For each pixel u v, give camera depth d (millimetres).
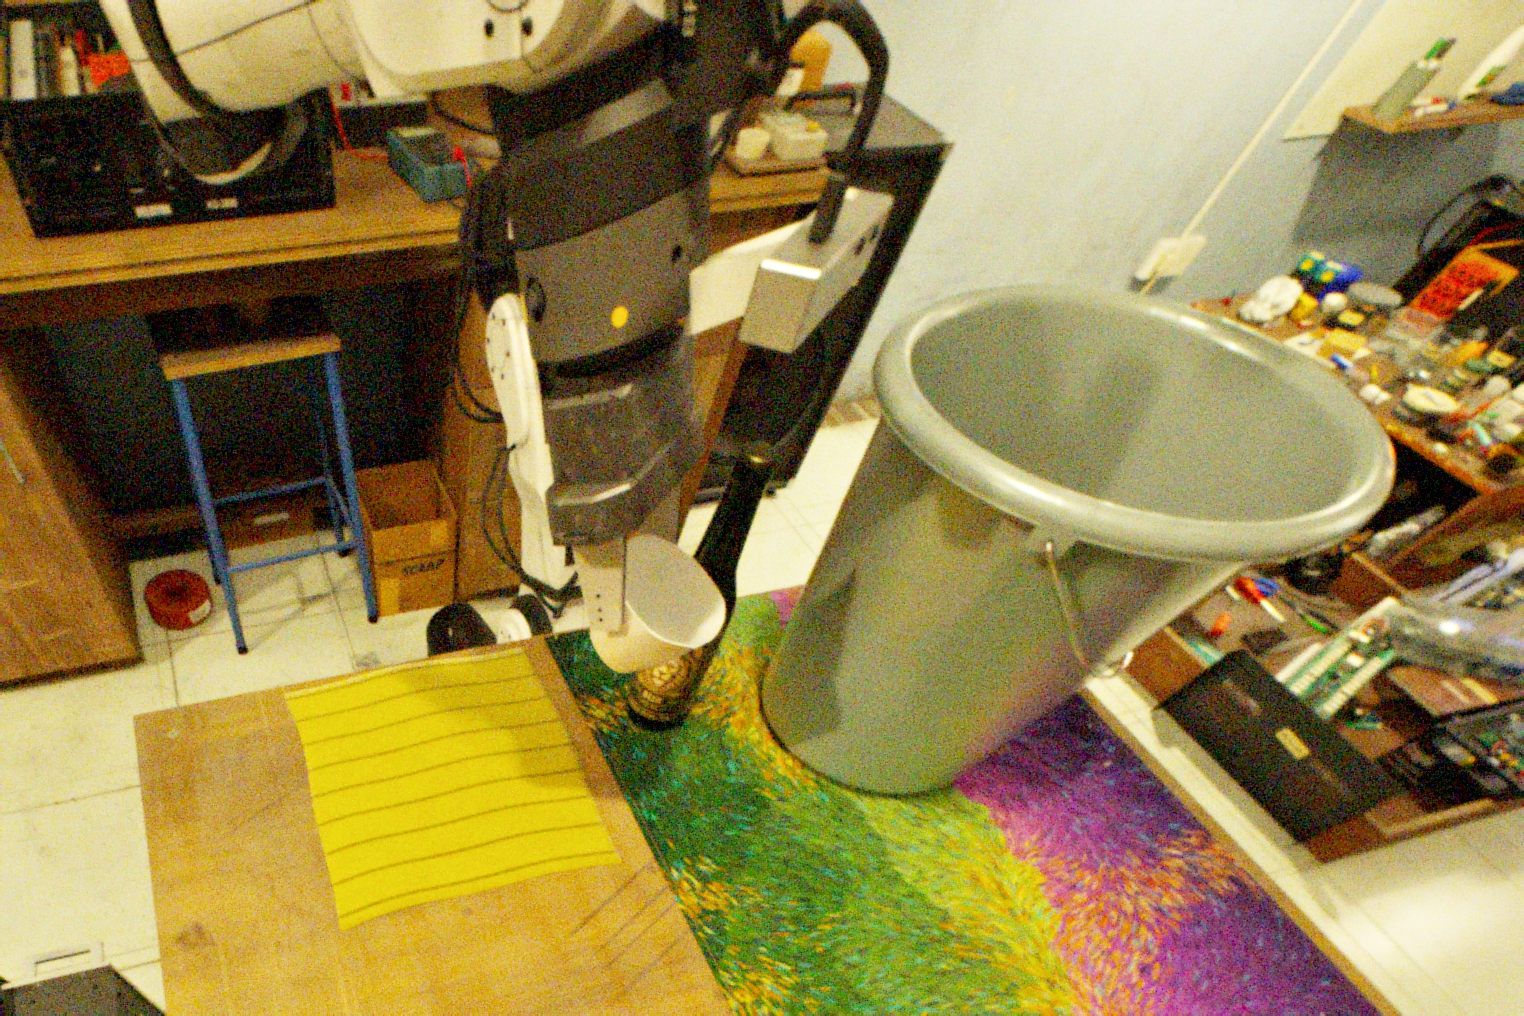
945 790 606
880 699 513
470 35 245
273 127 383
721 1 233
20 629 1598
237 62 313
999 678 459
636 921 546
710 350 1476
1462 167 2298
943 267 2122
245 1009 510
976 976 526
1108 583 386
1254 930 546
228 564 2010
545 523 866
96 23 1207
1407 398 1771
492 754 620
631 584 459
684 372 351
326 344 1323
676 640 461
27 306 1131
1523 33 1924
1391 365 1920
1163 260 2246
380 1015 509
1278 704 1575
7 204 1138
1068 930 545
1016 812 596
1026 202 2026
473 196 753
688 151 267
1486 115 1998
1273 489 422
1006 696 472
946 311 445
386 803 595
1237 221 2248
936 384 490
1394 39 1914
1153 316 449
